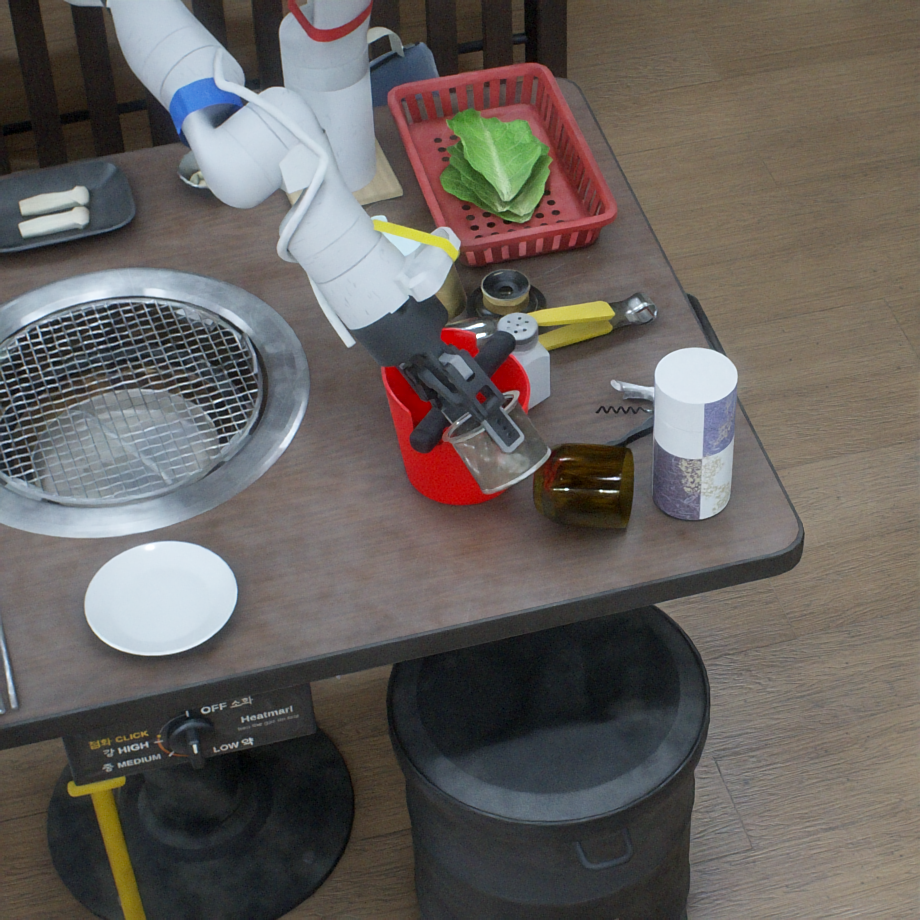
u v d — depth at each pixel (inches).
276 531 85.93
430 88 102.73
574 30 158.44
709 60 156.33
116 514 86.15
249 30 157.61
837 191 146.57
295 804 110.67
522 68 103.69
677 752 92.82
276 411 90.35
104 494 93.15
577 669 95.23
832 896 108.59
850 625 120.75
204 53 74.00
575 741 92.58
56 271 96.13
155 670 80.97
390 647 82.41
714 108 152.46
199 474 88.00
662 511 87.17
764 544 86.19
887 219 144.71
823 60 156.73
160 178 100.75
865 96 153.94
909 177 147.82
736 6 161.08
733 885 108.90
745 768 113.88
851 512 126.59
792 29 159.27
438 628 82.80
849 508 126.80
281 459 88.62
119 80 153.18
